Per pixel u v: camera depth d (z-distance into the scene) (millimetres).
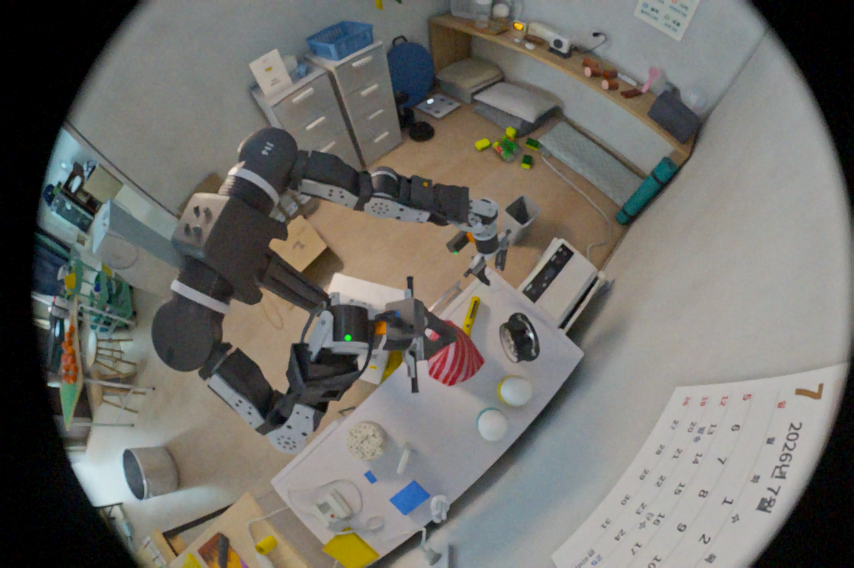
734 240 348
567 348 684
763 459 96
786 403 104
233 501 1083
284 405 306
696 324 349
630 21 963
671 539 124
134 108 591
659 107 1016
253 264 356
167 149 903
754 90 435
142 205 1971
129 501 882
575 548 213
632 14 913
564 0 1138
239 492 1112
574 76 1233
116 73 387
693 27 688
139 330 1459
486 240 587
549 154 1847
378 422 633
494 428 528
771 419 112
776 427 102
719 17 509
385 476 585
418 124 1919
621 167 1792
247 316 1500
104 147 546
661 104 993
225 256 296
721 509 103
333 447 609
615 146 1817
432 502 509
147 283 1293
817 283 115
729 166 502
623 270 1070
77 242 1762
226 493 1098
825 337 85
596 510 246
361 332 317
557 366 670
